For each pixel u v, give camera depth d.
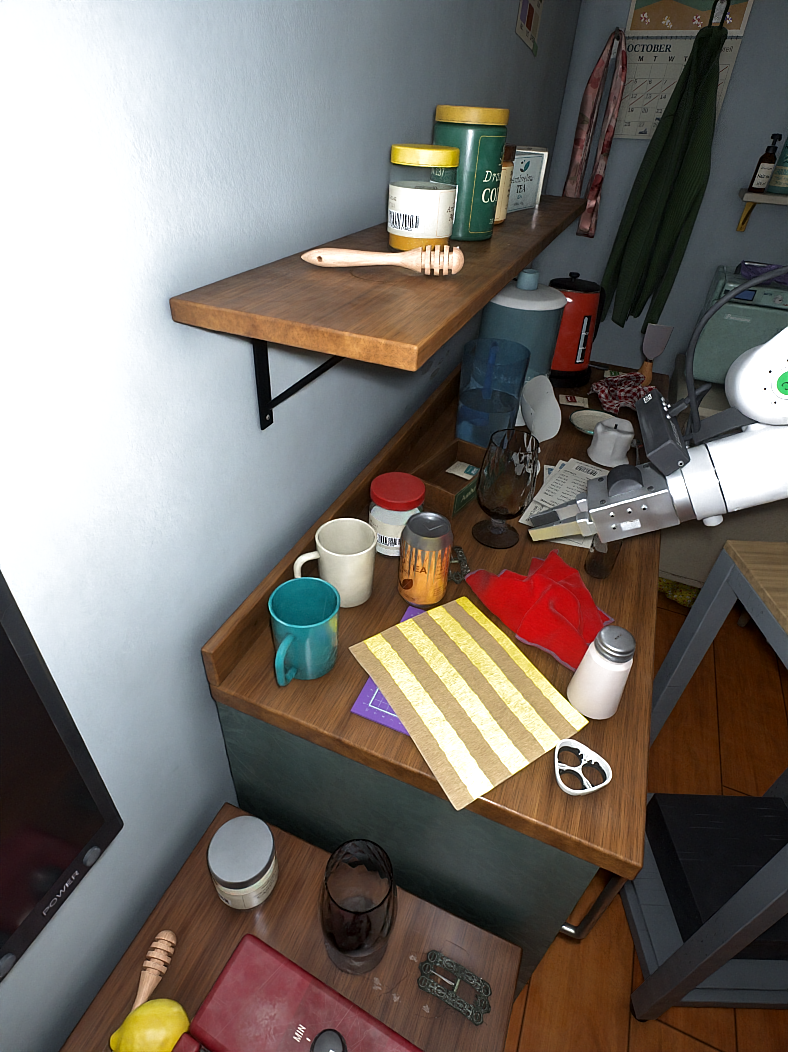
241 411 0.600
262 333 0.440
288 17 0.502
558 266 1.956
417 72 0.764
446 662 0.683
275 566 0.726
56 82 0.334
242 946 0.563
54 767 0.323
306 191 0.600
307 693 0.645
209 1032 0.510
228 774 0.816
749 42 1.491
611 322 1.986
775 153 1.587
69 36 0.334
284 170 0.556
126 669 0.541
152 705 0.596
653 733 1.118
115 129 0.377
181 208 0.449
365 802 0.660
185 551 0.576
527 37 1.184
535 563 0.843
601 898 0.698
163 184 0.426
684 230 1.649
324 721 0.617
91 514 0.449
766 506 1.673
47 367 0.379
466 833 0.607
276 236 0.573
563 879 0.580
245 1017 0.520
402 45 0.706
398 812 0.641
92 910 0.596
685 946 0.931
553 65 1.472
